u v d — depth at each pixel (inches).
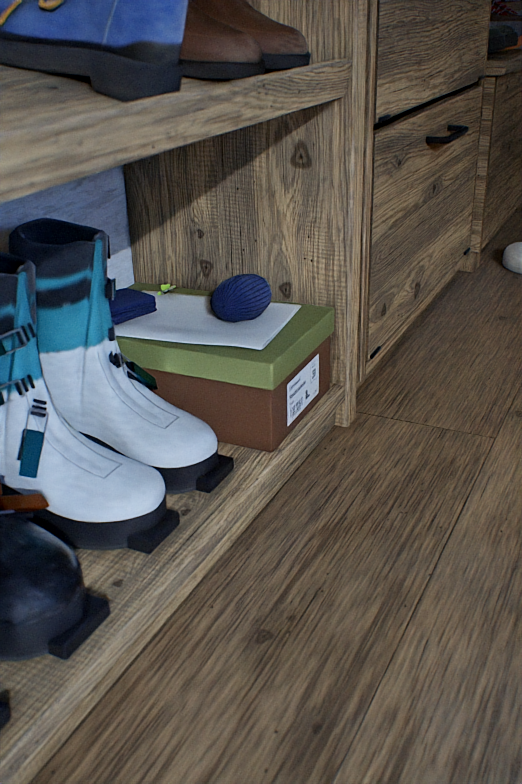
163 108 26.48
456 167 62.55
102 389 38.46
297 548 38.56
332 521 40.46
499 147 74.25
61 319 37.02
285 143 43.63
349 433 48.49
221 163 45.78
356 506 41.58
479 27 61.60
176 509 36.83
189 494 37.92
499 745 28.19
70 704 27.58
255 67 33.61
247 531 39.89
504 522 39.99
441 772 27.27
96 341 37.98
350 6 39.36
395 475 44.15
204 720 29.52
